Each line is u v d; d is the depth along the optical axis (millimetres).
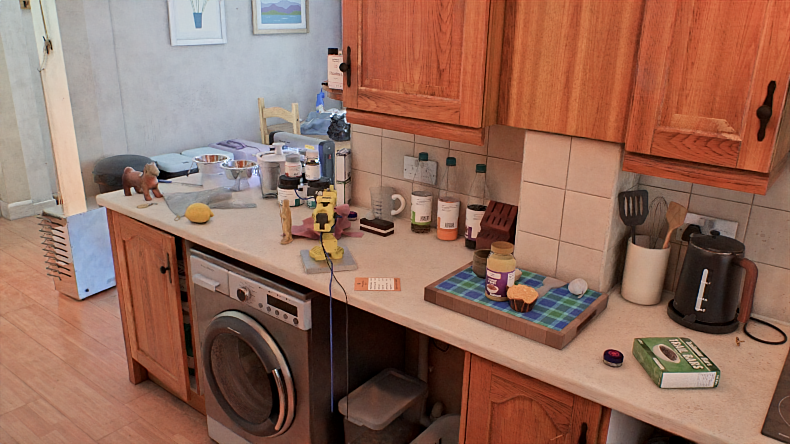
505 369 1529
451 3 1671
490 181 2116
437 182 2254
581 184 1701
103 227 3666
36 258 4219
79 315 3483
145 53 4194
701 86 1348
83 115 3919
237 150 4475
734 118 1329
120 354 3114
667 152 1424
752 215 1646
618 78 1547
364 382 2272
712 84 1334
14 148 4822
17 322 3393
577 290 1679
